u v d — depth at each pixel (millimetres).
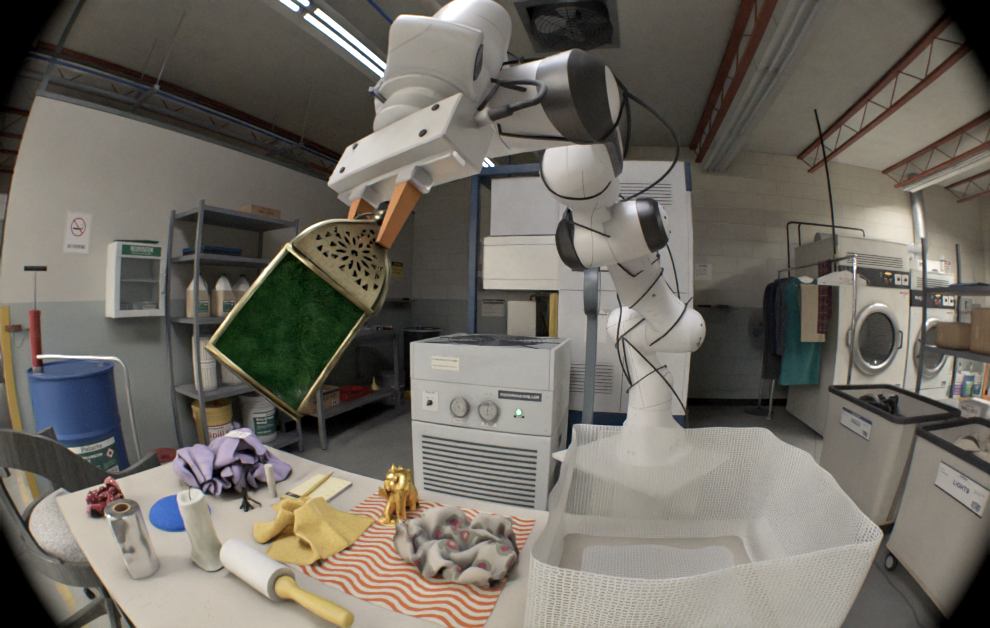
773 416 3697
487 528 542
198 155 2158
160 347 2002
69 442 968
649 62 2629
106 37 1285
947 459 742
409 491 610
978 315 959
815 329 2750
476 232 2673
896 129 2345
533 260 2626
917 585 720
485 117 239
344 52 2114
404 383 4534
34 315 918
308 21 1712
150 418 1878
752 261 4164
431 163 241
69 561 433
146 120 1648
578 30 2336
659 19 2044
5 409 1683
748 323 3950
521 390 1777
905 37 1147
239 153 2534
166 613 251
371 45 2081
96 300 1506
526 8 2211
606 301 2441
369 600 392
